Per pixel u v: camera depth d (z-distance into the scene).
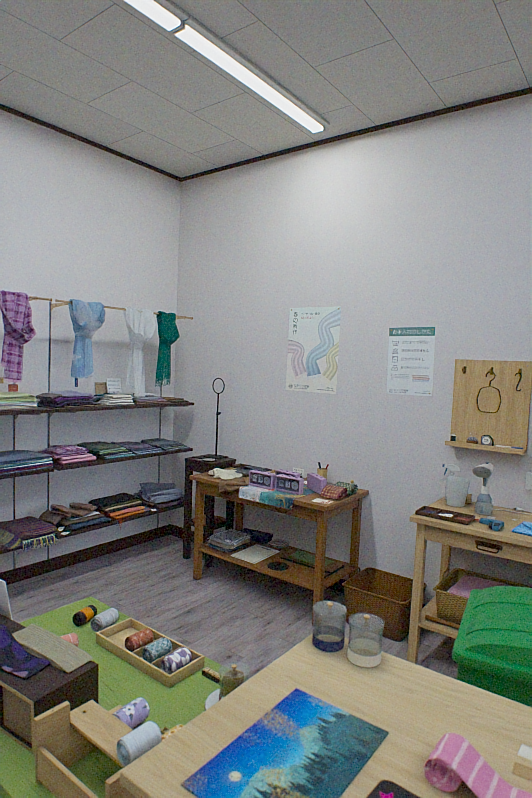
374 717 1.154
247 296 3.933
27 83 2.855
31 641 1.621
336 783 0.953
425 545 2.606
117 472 4.041
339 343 3.460
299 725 1.114
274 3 2.146
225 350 4.085
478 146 2.871
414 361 3.140
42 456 3.180
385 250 3.238
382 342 3.270
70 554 3.736
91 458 3.481
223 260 4.072
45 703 1.383
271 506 3.171
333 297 3.477
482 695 1.243
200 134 3.474
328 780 0.960
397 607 2.836
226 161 3.936
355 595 2.996
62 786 1.184
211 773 0.967
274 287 3.775
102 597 3.264
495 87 2.710
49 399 3.308
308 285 3.596
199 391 4.273
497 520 2.480
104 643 1.909
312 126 3.185
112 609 2.100
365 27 2.278
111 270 3.860
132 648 1.866
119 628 2.024
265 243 3.814
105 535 3.989
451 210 2.978
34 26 2.338
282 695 1.224
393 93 2.838
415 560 2.615
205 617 3.069
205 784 0.939
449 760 0.945
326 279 3.506
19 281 3.303
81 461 3.432
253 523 3.960
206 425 4.235
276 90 2.825
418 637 2.638
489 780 0.950
